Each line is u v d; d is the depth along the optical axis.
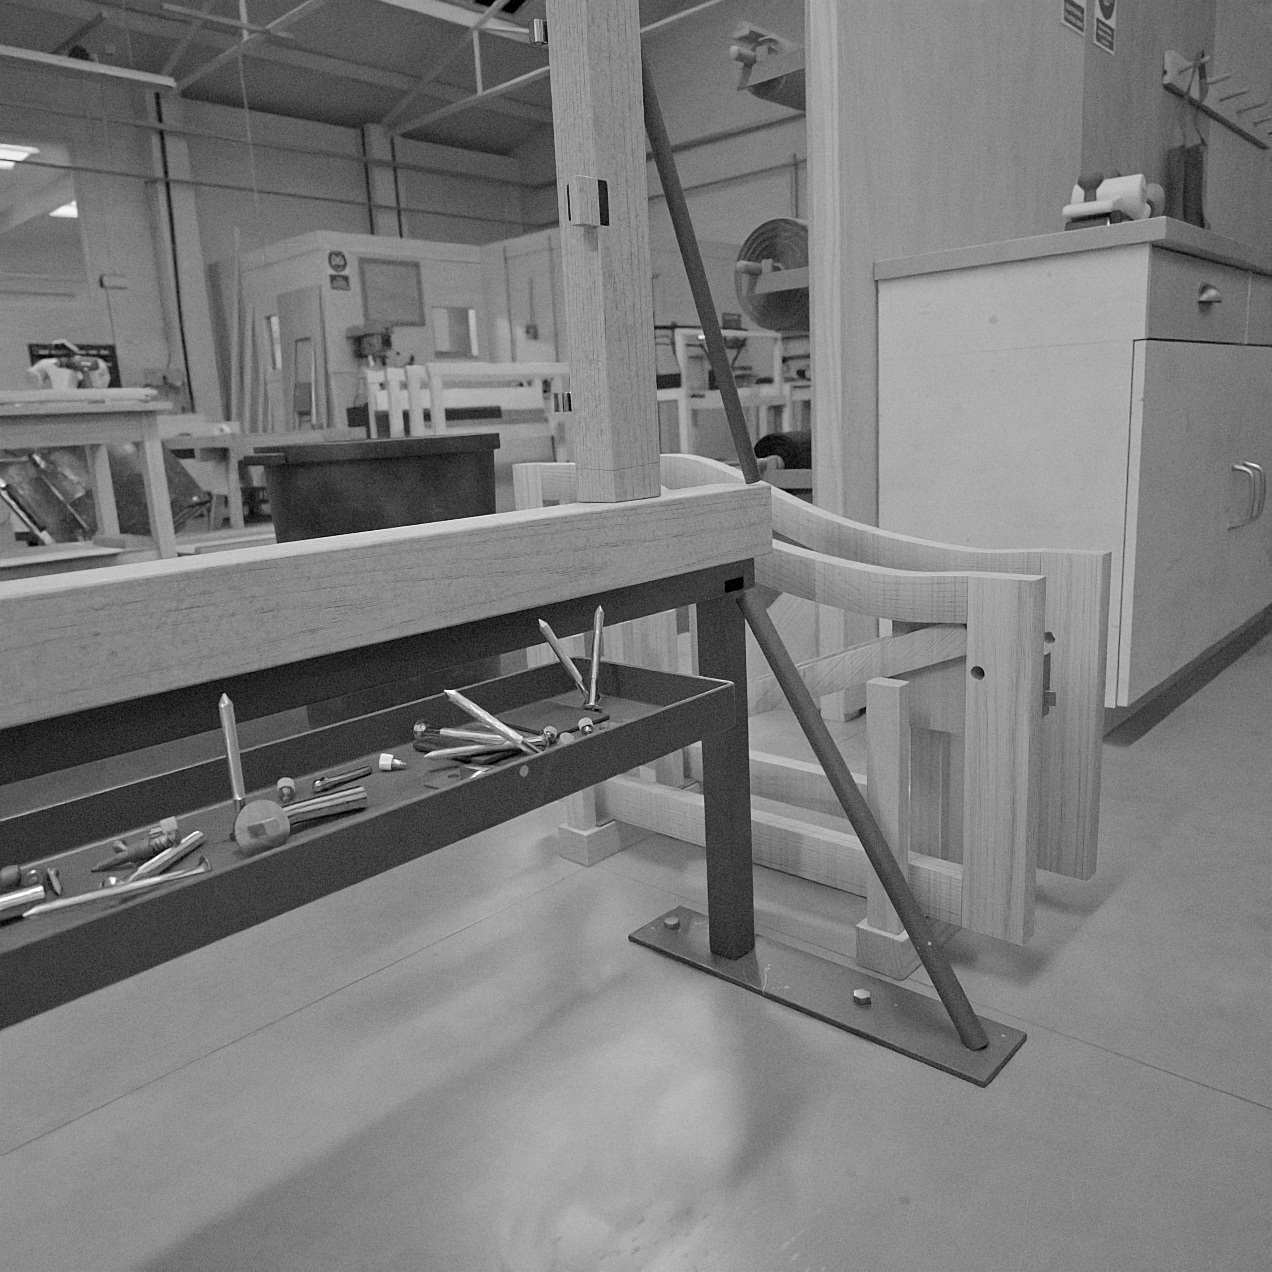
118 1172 0.908
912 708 1.162
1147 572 1.808
